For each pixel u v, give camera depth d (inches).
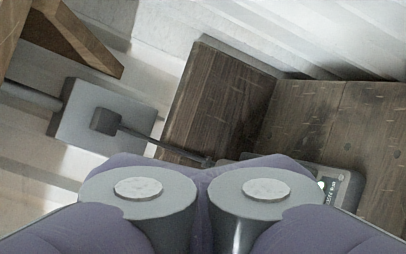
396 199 30.47
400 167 30.89
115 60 35.14
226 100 39.19
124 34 36.96
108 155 35.35
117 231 4.15
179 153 37.73
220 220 4.41
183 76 38.29
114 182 4.69
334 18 32.05
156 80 38.90
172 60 38.44
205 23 36.99
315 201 4.48
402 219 29.83
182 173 4.87
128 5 36.77
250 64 40.70
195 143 38.47
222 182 4.71
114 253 4.05
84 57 33.40
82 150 37.12
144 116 36.13
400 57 34.44
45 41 32.63
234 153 39.73
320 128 36.28
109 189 4.59
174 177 4.77
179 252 4.46
